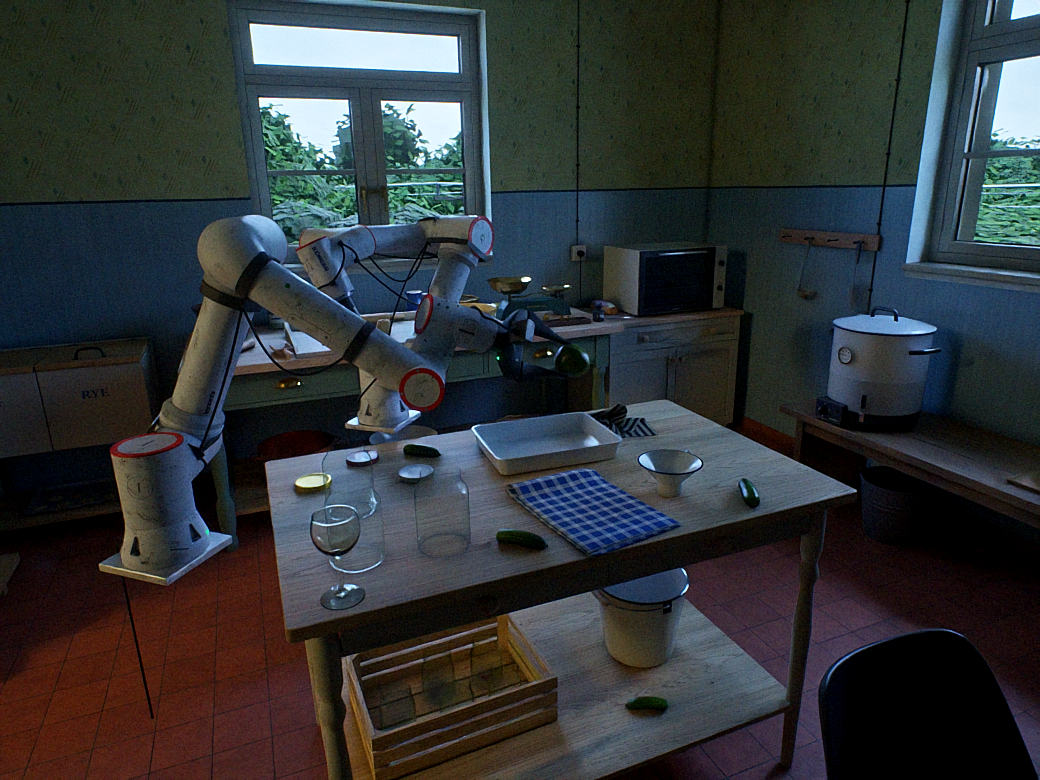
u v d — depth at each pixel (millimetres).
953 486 2381
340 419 3600
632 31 3667
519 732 1579
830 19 3156
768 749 1772
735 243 3950
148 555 1185
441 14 3399
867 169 3073
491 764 1500
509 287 3238
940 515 2946
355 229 1628
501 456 1695
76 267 2971
